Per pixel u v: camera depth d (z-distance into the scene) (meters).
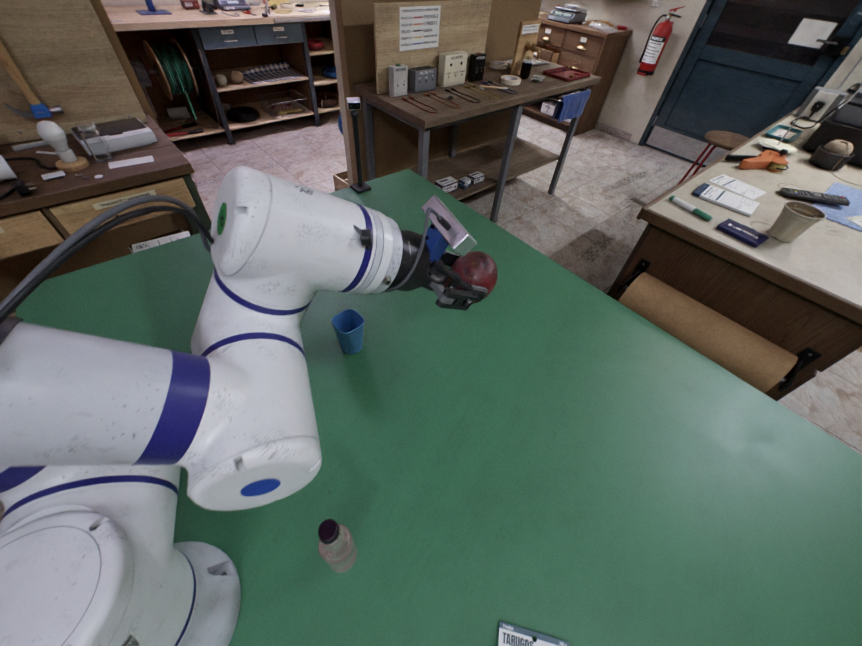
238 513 0.631
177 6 2.918
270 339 0.345
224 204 0.318
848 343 0.906
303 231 0.321
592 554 0.624
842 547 0.659
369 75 2.002
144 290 0.976
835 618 0.588
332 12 1.791
